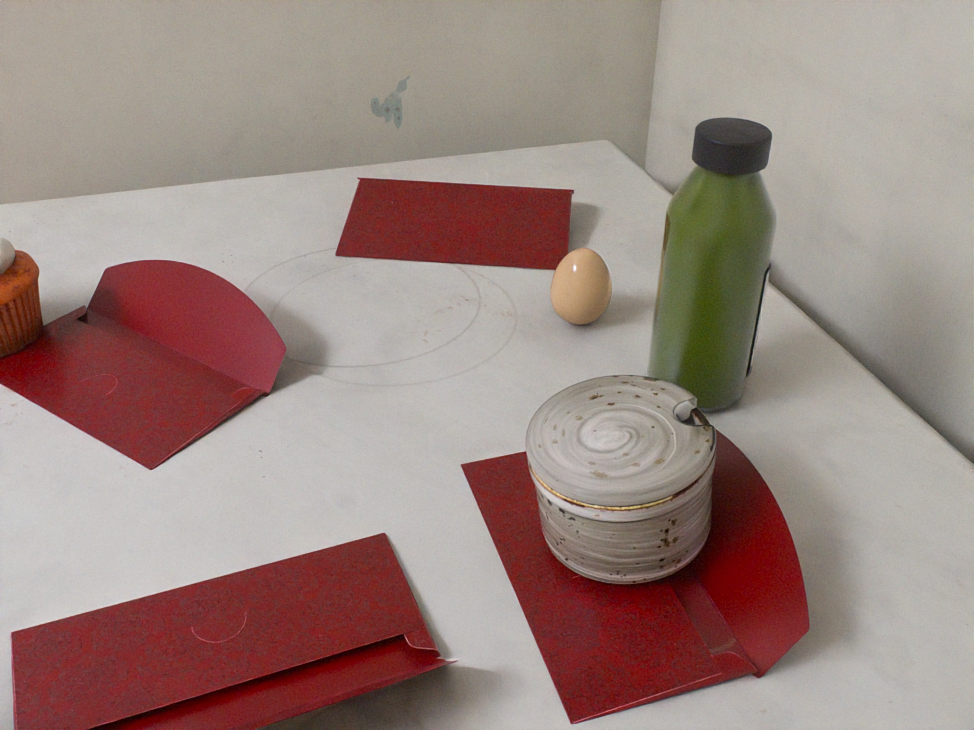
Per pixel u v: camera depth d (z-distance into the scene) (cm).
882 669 45.2
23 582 49.1
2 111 89.2
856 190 77.1
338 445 58.3
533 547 51.2
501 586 49.2
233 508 53.7
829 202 80.6
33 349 65.9
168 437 58.4
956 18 64.6
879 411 61.7
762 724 42.7
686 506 45.9
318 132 98.9
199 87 93.2
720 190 53.9
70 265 76.3
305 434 59.2
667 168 107.0
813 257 83.9
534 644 46.2
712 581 49.0
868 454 58.2
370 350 66.8
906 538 52.3
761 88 87.4
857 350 80.1
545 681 44.5
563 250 77.6
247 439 58.7
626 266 77.2
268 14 91.6
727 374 59.2
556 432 48.0
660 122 106.9
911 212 71.5
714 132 53.6
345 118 99.0
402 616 46.8
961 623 47.5
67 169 93.6
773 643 45.0
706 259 55.1
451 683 44.3
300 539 51.8
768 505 48.6
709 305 56.5
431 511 53.7
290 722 42.5
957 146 66.3
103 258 77.3
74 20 87.1
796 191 84.8
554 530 48.2
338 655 45.4
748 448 58.5
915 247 71.7
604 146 97.8
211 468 56.5
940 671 45.2
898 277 74.0
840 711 43.3
